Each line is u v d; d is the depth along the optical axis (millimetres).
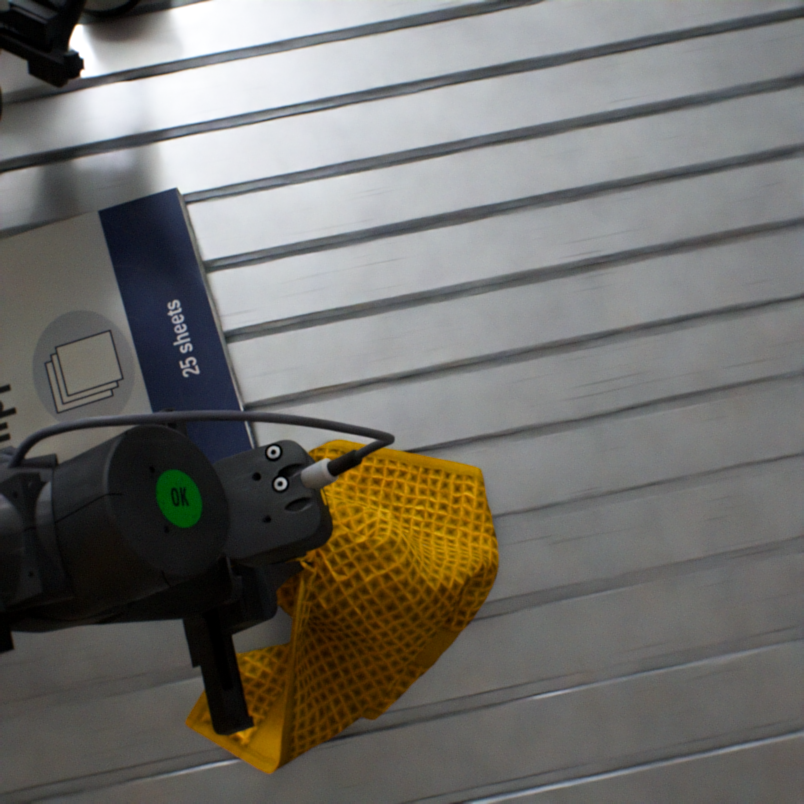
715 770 572
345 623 553
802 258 646
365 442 623
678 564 612
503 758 576
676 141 668
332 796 573
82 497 326
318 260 653
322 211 661
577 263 652
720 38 686
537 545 605
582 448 619
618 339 648
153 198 648
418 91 694
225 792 575
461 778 574
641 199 658
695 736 577
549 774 585
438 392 629
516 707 583
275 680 578
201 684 590
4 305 633
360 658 569
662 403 637
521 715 582
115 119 681
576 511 621
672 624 592
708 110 673
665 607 595
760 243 649
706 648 600
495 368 632
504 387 629
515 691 596
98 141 677
